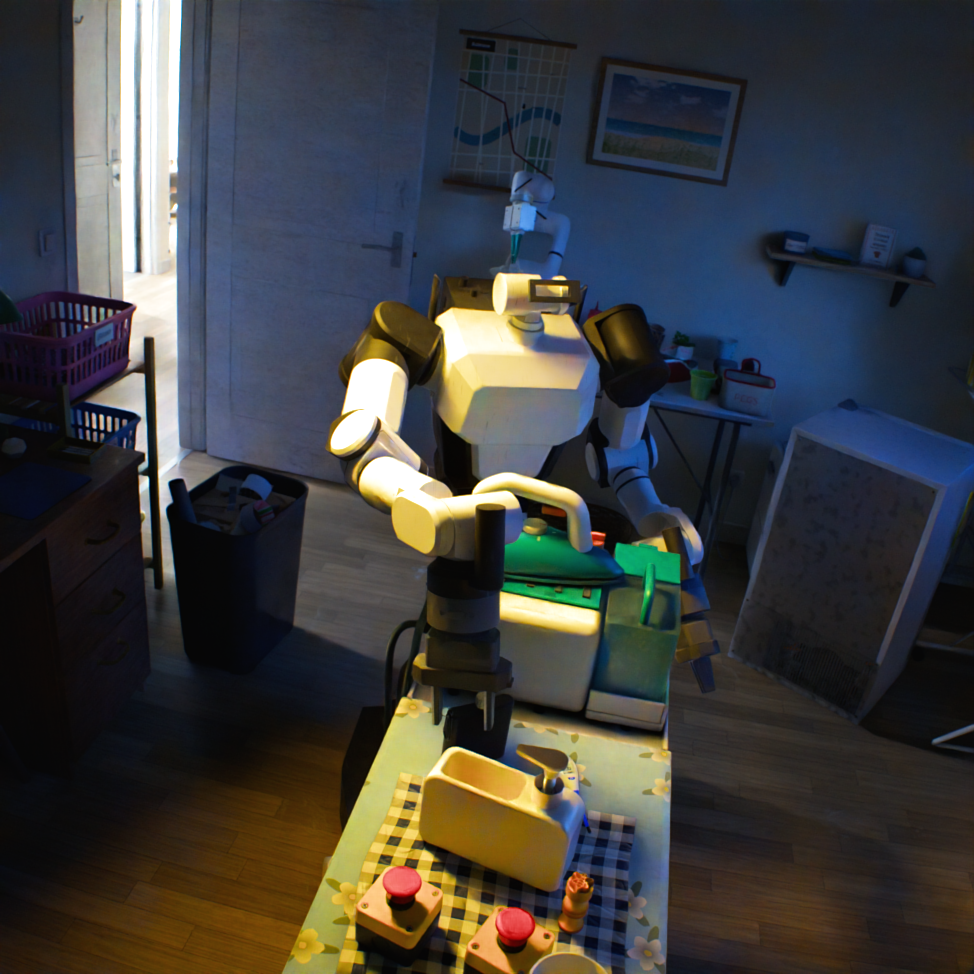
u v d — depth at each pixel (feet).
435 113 10.896
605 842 3.548
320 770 7.671
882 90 9.967
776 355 11.417
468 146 10.985
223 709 8.183
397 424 4.381
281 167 10.975
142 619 7.816
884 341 11.116
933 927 6.829
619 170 10.828
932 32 9.620
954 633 11.052
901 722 9.278
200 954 5.890
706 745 8.616
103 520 6.872
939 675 10.160
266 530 8.102
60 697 6.735
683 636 5.213
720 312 11.318
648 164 10.681
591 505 11.955
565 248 11.313
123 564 7.310
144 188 20.345
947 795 8.300
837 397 11.500
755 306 11.215
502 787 3.397
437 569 3.483
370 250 11.175
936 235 10.504
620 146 10.648
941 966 6.480
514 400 4.851
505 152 10.945
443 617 3.474
